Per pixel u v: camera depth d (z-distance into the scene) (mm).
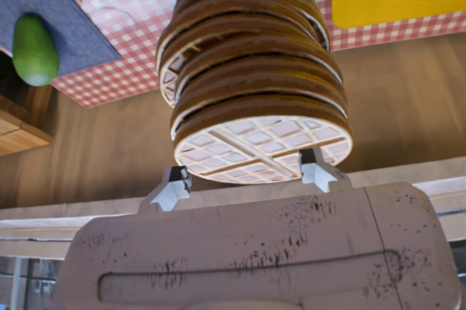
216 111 208
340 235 123
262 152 260
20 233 668
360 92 429
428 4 335
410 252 108
